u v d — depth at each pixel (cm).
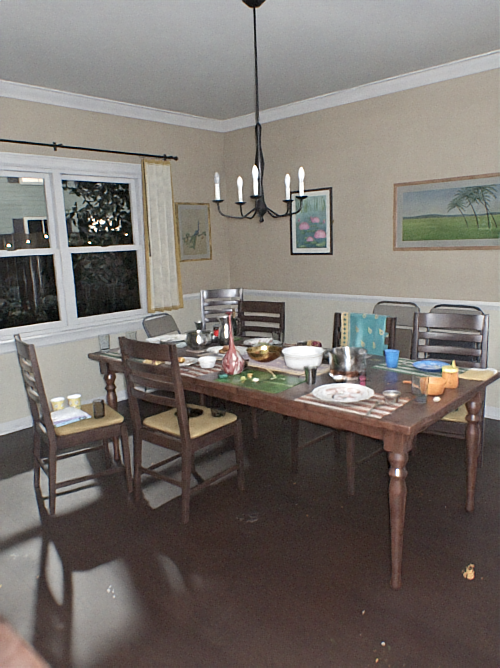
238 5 281.1
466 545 249.9
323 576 231.2
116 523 281.6
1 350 415.7
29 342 431.5
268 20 302.0
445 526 266.7
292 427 326.8
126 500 306.3
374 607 210.9
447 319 328.1
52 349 448.2
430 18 308.0
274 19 300.9
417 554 244.4
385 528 267.0
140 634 201.2
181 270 542.5
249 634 199.1
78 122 445.2
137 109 479.7
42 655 192.7
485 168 392.0
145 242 493.2
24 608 218.1
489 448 359.4
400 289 454.5
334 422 227.8
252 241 562.3
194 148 539.2
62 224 446.4
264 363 303.2
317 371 280.7
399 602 213.2
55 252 446.7
